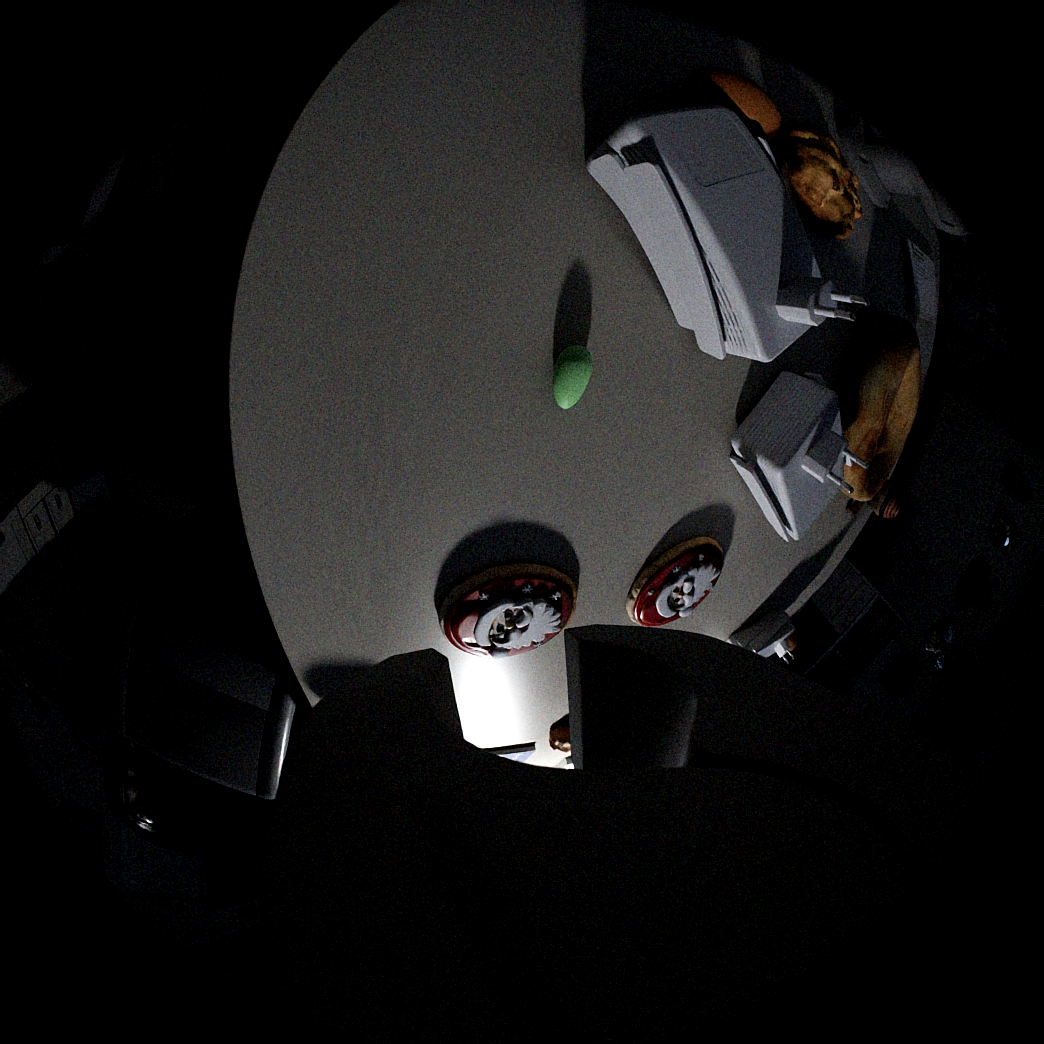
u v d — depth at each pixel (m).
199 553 0.372
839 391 0.156
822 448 0.116
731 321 0.090
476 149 0.061
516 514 0.172
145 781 0.181
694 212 0.057
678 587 0.227
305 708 1.739
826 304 0.059
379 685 0.054
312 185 0.055
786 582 0.322
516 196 0.079
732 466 0.181
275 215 0.058
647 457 0.166
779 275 0.067
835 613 1.458
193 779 0.342
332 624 0.198
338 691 0.051
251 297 0.078
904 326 0.077
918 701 1.148
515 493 0.164
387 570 0.178
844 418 0.151
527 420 0.142
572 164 0.069
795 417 0.124
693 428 0.159
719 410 0.154
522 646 0.232
